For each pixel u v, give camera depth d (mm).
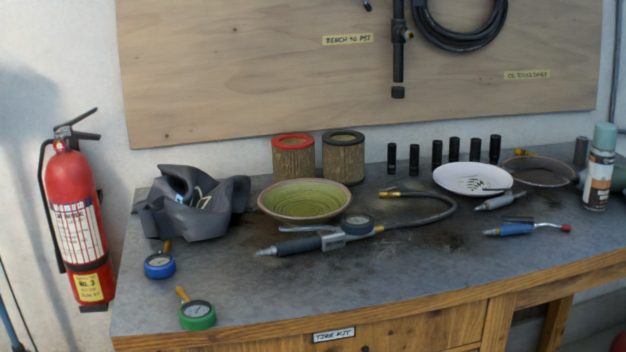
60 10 1134
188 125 1301
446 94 1426
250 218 1157
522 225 1043
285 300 879
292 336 875
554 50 1453
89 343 1484
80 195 1179
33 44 1145
